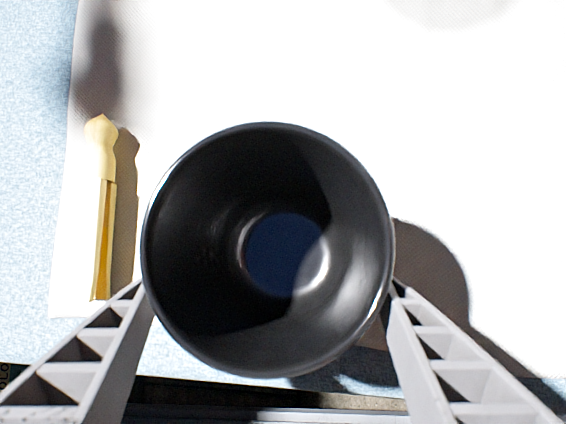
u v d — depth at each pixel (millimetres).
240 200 204
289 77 234
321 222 216
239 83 237
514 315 209
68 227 240
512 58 222
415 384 120
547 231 212
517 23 223
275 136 152
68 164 244
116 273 235
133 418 890
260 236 221
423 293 216
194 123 237
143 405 920
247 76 237
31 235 243
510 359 208
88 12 251
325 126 230
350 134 228
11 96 253
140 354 142
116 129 233
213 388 1115
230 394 1091
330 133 229
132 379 134
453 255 216
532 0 223
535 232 212
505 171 217
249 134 151
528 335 208
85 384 117
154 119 240
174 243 166
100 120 225
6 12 259
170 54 243
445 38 227
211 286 190
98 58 248
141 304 144
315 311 197
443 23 227
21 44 255
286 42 236
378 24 231
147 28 247
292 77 234
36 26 255
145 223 149
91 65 248
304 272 217
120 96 243
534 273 210
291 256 218
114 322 144
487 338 210
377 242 148
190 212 173
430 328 130
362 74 230
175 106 239
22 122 251
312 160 163
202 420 874
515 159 217
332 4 235
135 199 238
